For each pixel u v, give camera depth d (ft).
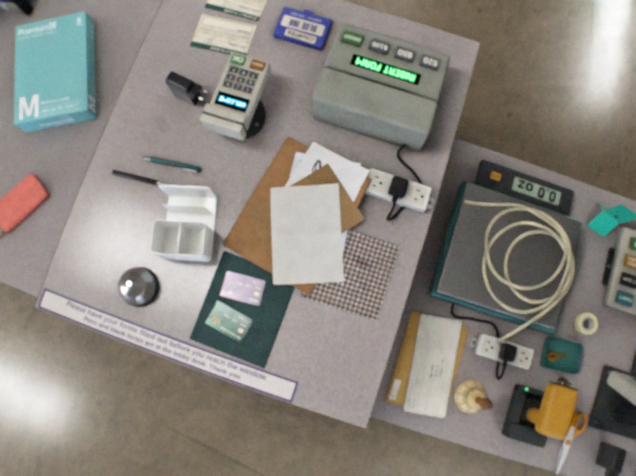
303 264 3.708
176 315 3.672
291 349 3.632
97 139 4.516
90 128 4.534
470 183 4.341
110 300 3.689
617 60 7.907
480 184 4.384
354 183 3.747
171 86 3.723
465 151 4.557
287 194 3.794
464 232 4.215
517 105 7.764
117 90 4.595
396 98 3.525
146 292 3.566
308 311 3.676
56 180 4.454
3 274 4.312
